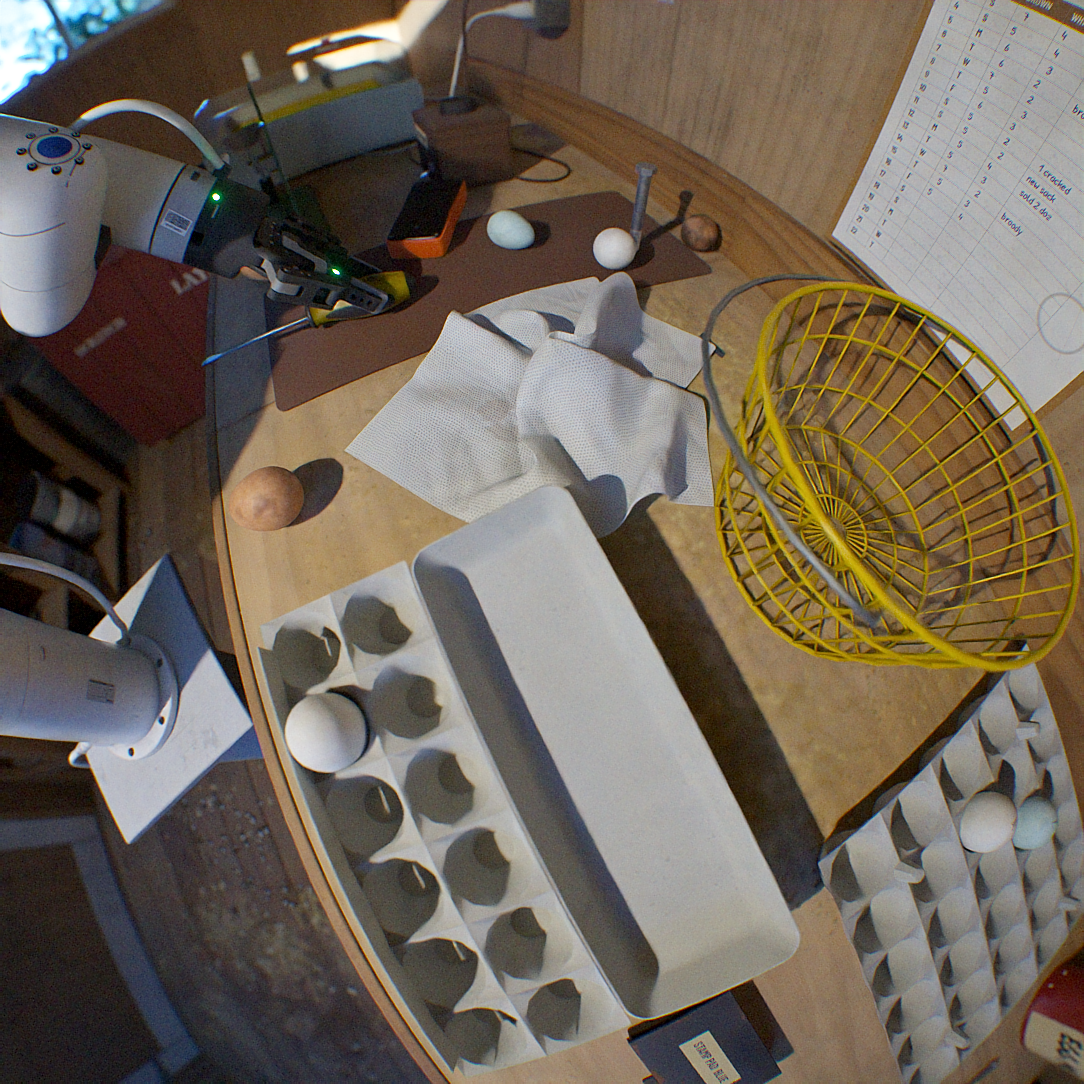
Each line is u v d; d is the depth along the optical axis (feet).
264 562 0.939
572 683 0.812
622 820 0.722
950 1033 0.374
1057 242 0.374
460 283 1.264
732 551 0.941
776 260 1.162
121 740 0.910
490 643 0.859
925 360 0.864
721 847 0.674
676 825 0.703
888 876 0.583
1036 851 0.565
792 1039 0.521
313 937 2.737
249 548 0.952
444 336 1.110
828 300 1.066
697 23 0.796
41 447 2.992
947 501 0.965
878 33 0.422
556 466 0.944
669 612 0.894
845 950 0.601
